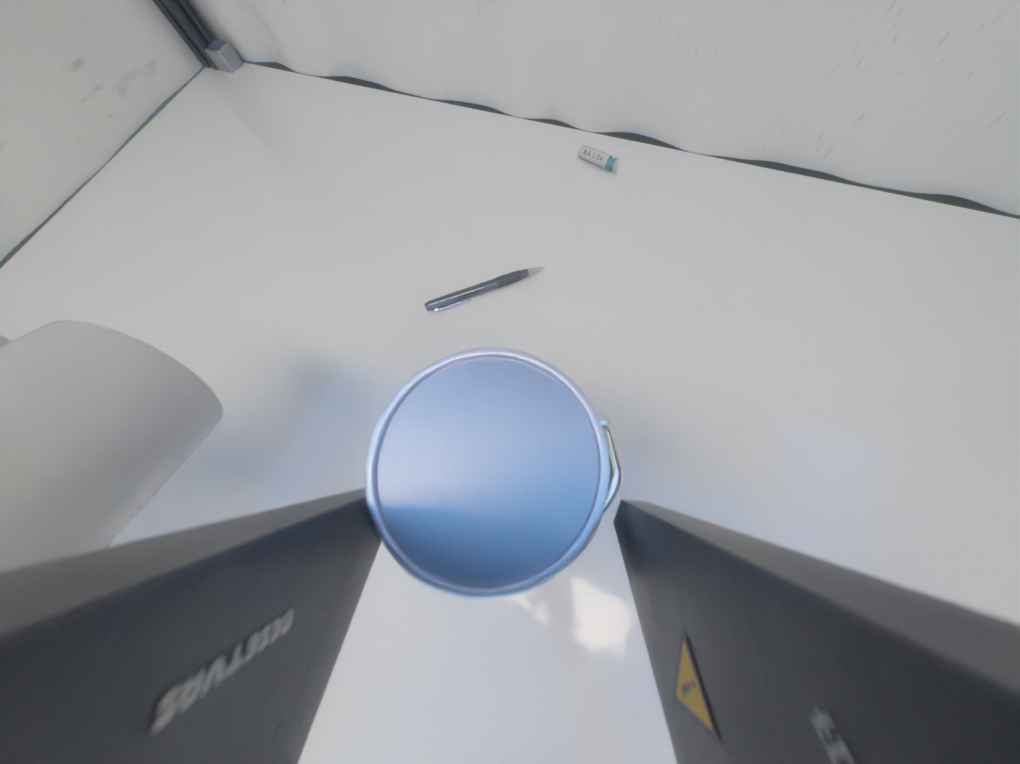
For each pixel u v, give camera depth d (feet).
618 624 0.864
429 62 1.454
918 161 1.156
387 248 1.315
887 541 0.886
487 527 0.222
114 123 1.587
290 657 0.168
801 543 0.897
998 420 0.966
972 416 0.974
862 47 0.991
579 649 0.852
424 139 1.505
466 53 1.385
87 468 0.430
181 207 1.463
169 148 1.598
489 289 1.195
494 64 1.373
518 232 1.300
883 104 1.076
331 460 1.053
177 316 1.273
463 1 1.233
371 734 0.822
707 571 0.169
